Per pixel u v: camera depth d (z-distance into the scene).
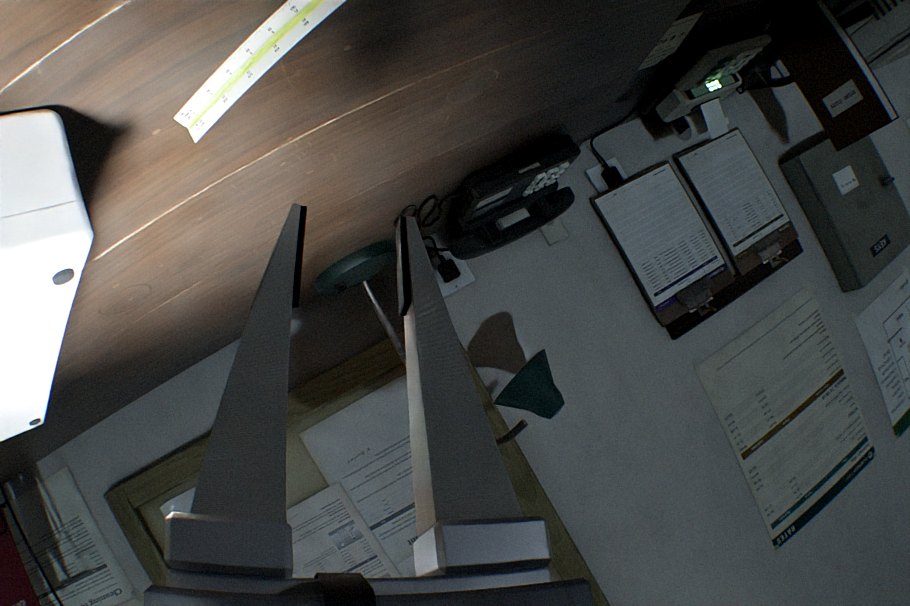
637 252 1.193
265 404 0.122
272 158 0.473
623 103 1.052
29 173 0.215
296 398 1.070
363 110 0.483
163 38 0.253
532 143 0.872
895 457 1.256
